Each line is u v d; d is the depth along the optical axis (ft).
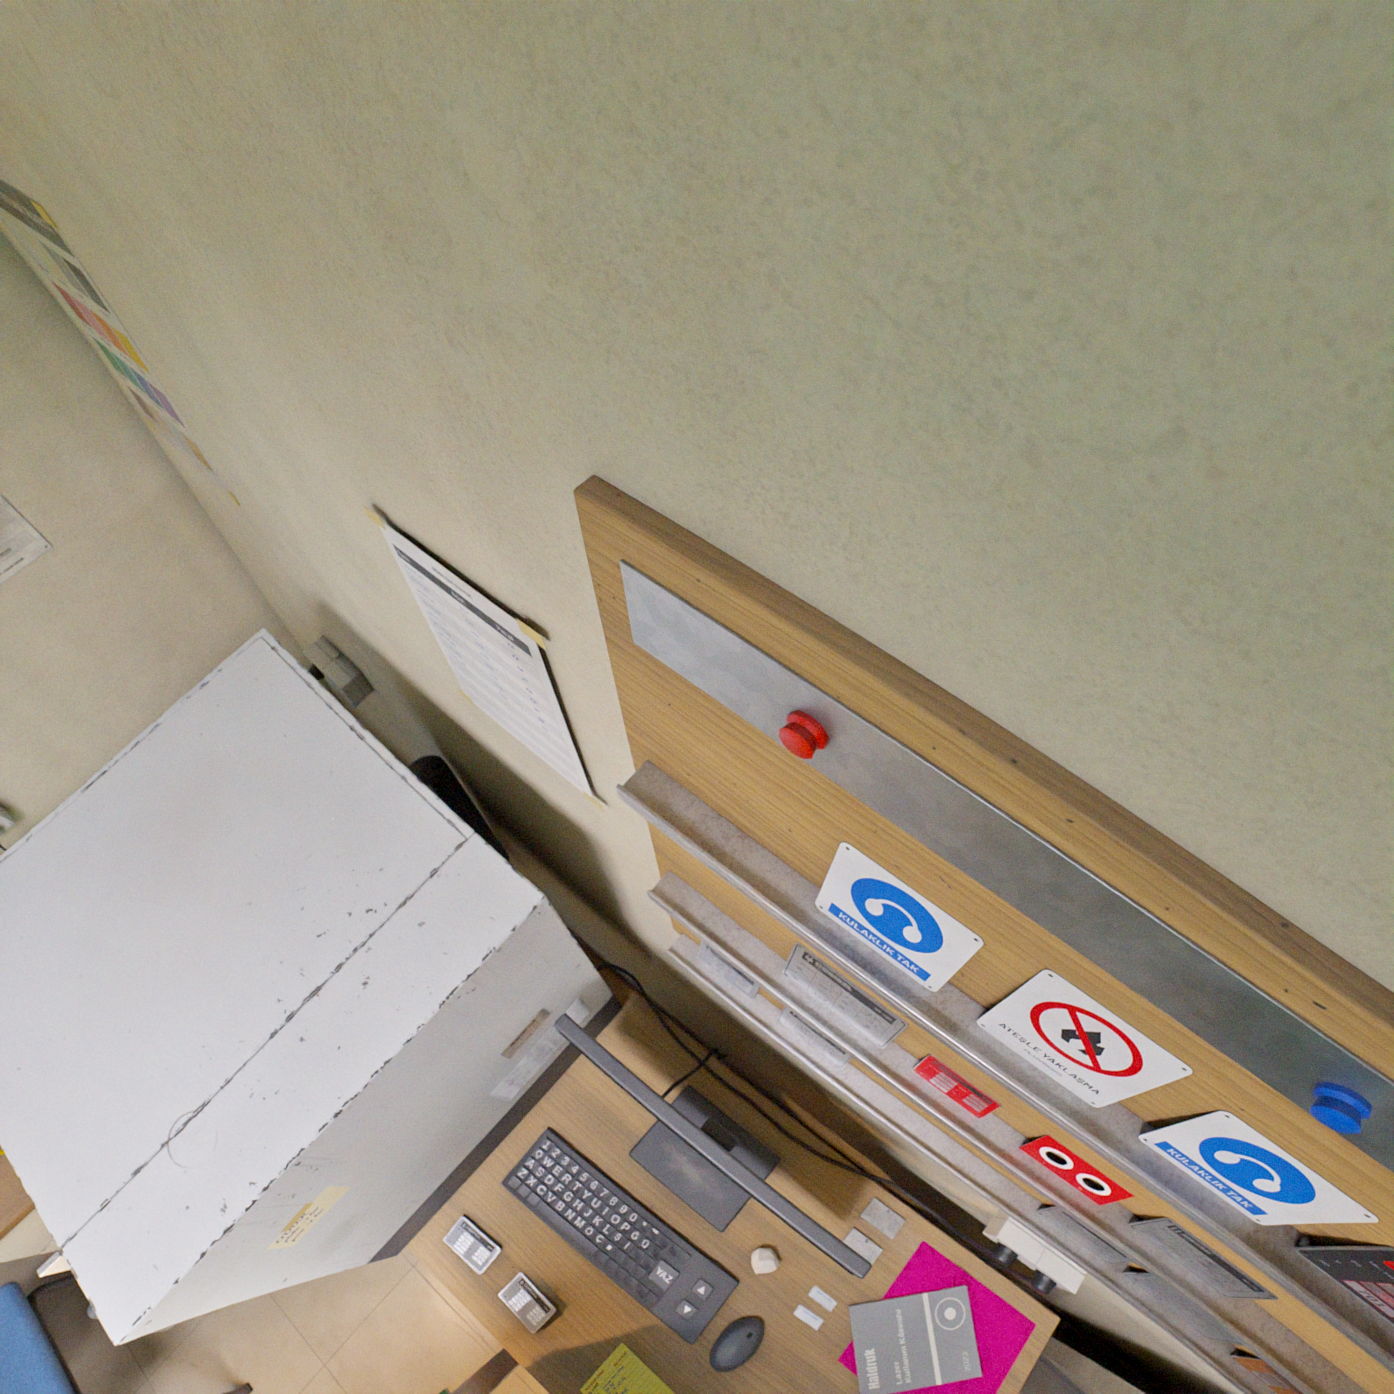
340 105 0.980
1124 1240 2.026
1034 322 0.614
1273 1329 1.889
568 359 1.091
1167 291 0.520
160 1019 2.572
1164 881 0.935
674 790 1.924
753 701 1.342
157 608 5.324
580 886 4.837
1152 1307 2.536
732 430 0.977
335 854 2.927
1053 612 0.835
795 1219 3.092
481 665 2.522
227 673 3.360
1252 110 0.408
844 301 0.727
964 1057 1.619
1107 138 0.471
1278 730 0.721
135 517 4.812
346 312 1.447
